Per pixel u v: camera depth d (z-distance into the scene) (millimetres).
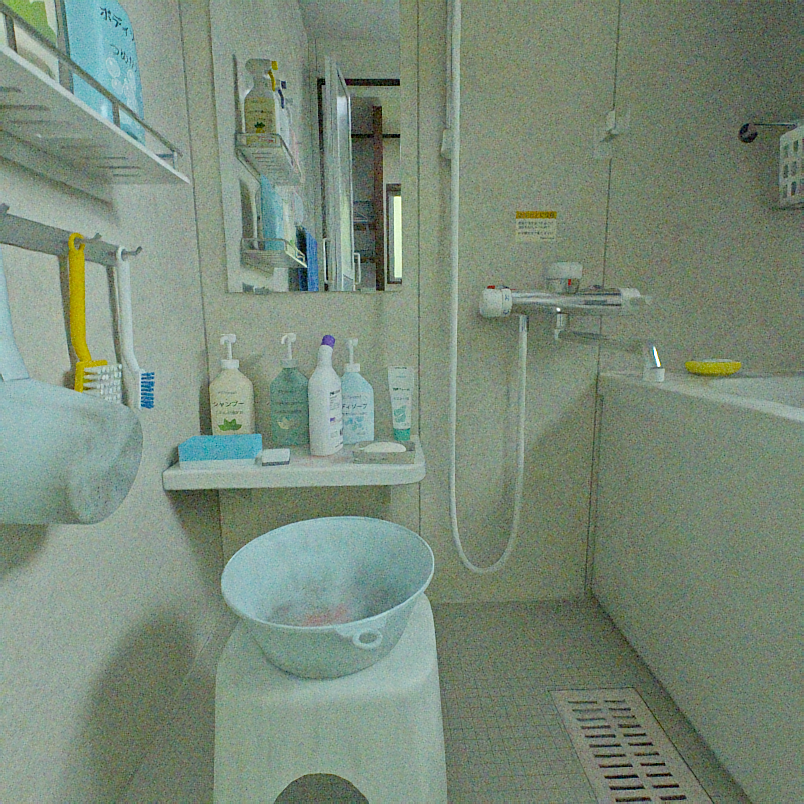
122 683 638
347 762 498
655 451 797
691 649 709
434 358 969
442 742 560
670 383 816
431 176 910
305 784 641
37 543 488
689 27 883
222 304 935
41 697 491
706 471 670
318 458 818
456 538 922
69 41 462
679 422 730
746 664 599
